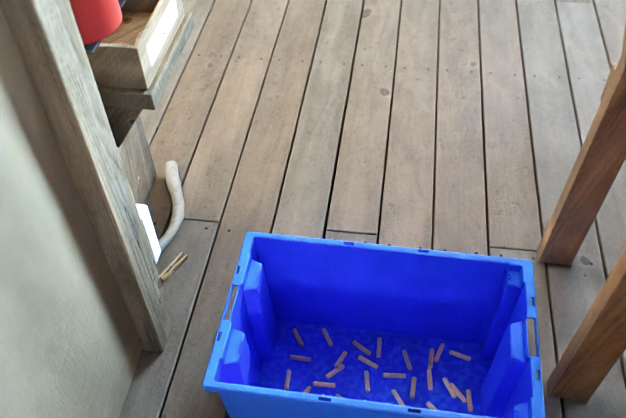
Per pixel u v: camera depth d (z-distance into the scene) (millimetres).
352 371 1165
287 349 1197
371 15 1927
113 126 1175
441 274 1081
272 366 1175
